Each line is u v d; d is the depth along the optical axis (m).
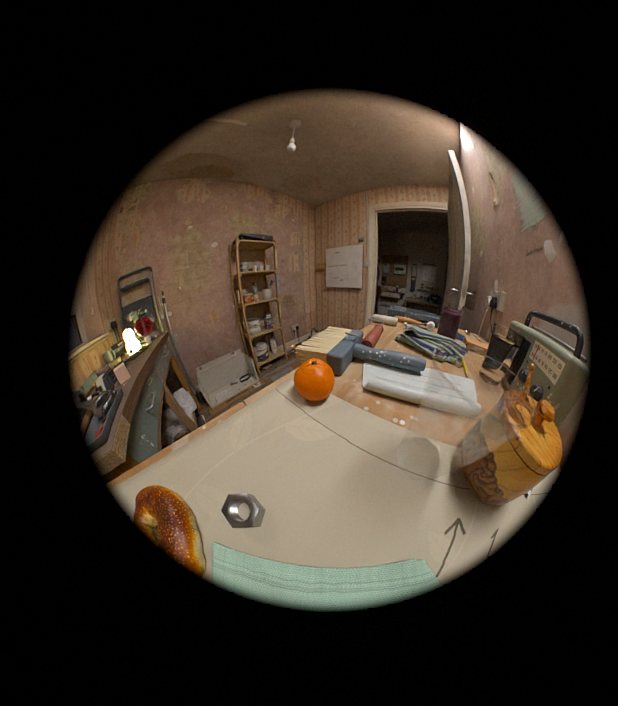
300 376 0.166
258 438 0.124
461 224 0.359
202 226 0.648
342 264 1.707
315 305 2.353
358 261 1.559
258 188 0.818
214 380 1.132
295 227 1.482
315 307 2.368
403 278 2.710
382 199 1.018
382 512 0.058
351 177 0.811
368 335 0.320
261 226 1.133
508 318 0.245
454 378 0.200
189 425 0.491
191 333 0.958
